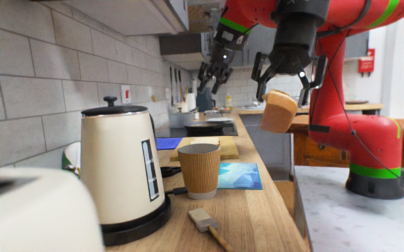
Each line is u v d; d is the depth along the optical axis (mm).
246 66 3141
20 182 155
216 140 1049
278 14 477
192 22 1521
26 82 622
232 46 721
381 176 782
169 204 487
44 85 680
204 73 756
